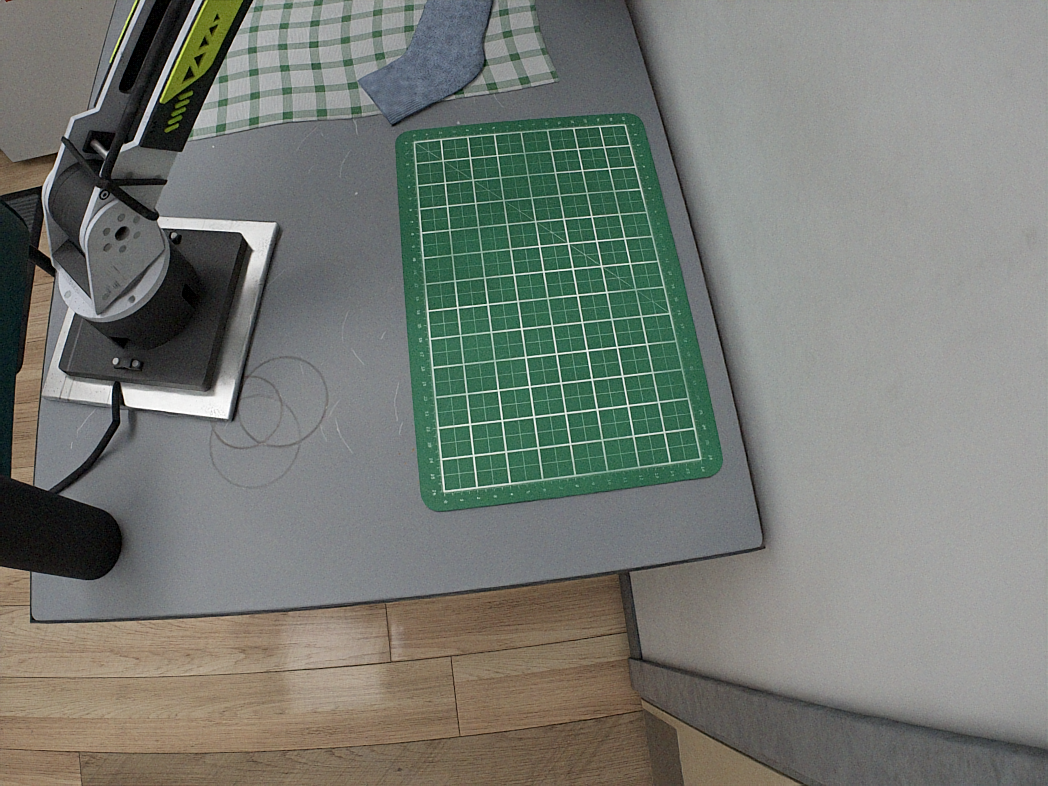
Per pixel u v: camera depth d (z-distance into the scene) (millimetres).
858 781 372
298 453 540
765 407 522
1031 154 222
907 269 319
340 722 1120
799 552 481
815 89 380
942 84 267
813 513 454
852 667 406
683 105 617
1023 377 245
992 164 245
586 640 1180
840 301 391
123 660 1136
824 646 446
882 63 308
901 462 343
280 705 1125
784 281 464
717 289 598
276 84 665
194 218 600
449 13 691
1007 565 259
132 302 481
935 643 315
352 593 505
